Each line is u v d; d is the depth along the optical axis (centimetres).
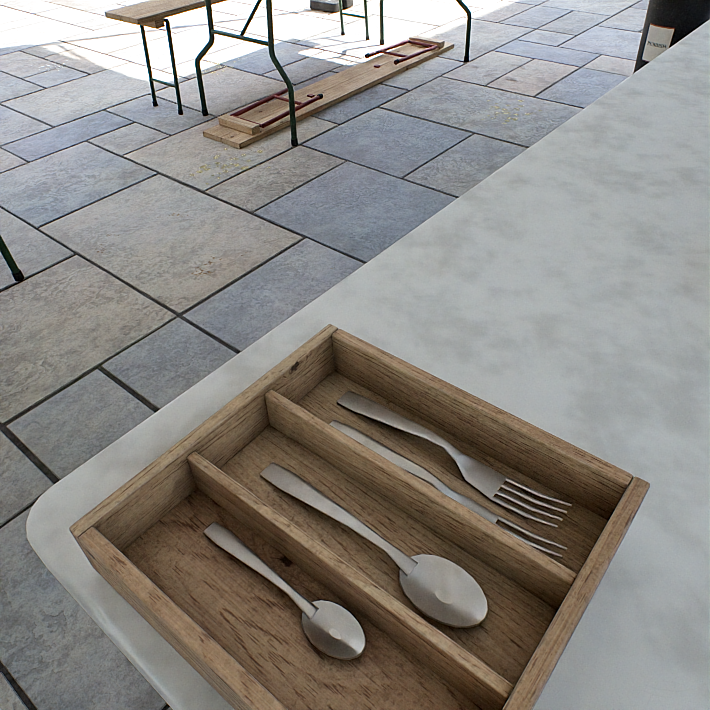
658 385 51.7
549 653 31.0
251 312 183.4
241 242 213.2
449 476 44.4
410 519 41.9
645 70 110.5
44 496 45.2
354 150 267.0
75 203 238.6
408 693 33.7
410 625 33.0
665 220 71.6
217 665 31.1
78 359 169.9
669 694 34.0
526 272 64.6
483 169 249.4
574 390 51.6
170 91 330.8
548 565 35.2
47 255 210.7
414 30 404.5
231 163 261.0
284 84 333.6
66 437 148.7
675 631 36.5
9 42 413.6
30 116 310.4
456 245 69.0
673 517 42.3
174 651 36.6
